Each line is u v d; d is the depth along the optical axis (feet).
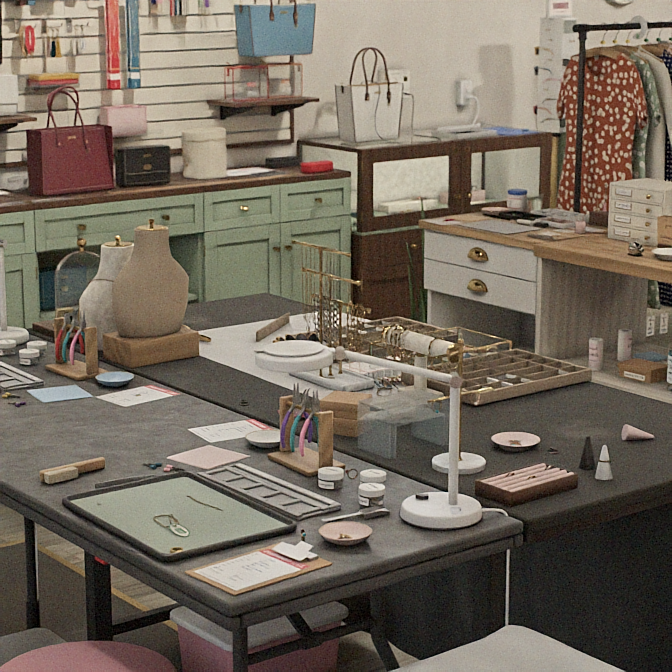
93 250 23.793
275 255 24.011
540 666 8.656
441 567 8.790
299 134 25.698
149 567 8.521
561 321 18.048
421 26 26.805
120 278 12.451
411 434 10.765
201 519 9.109
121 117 23.245
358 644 14.730
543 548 12.647
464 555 8.879
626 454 10.335
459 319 19.852
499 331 20.301
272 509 9.297
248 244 23.714
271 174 24.027
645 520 11.781
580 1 28.898
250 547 8.722
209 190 23.106
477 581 9.900
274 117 25.277
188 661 13.871
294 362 8.740
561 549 12.477
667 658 11.851
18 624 15.173
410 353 11.763
